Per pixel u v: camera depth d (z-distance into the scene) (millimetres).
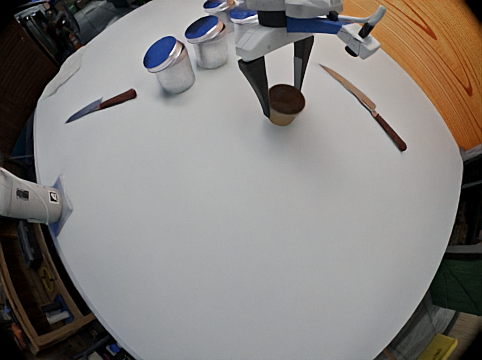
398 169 325
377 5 289
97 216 304
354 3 357
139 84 379
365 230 297
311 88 370
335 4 106
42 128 370
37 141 358
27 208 174
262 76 221
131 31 460
